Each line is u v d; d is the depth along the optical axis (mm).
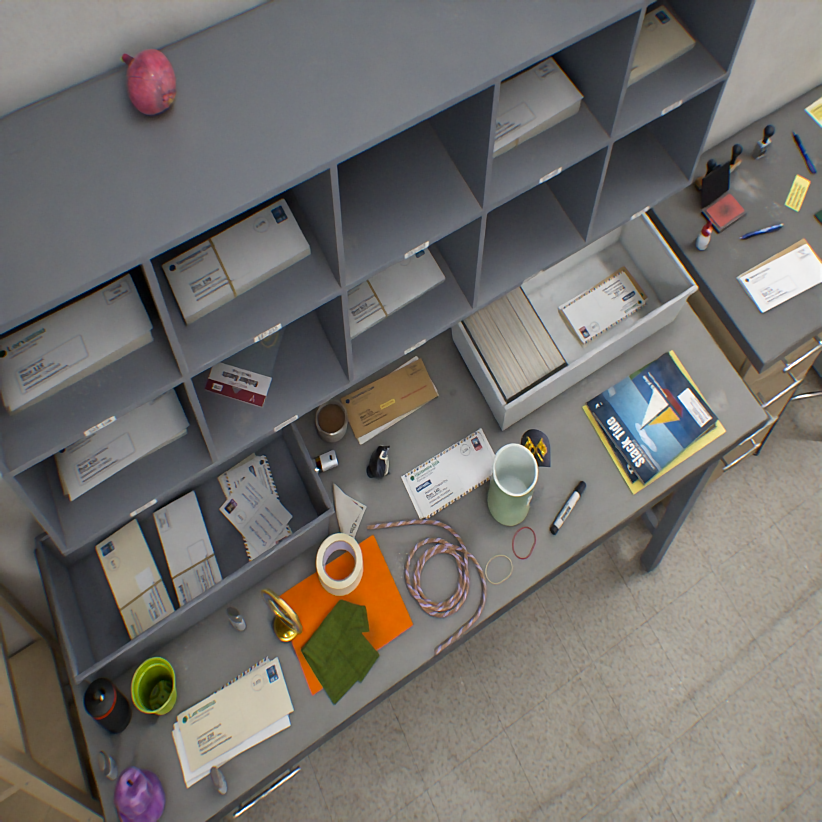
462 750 2609
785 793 2573
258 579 1868
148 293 1369
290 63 1251
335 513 1959
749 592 2844
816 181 2399
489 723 2645
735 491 3005
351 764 2586
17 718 1712
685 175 1825
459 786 2564
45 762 2040
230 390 1577
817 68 2494
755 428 2081
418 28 1288
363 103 1218
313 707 1769
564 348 2162
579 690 2694
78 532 1453
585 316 2197
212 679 1791
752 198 2368
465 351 2094
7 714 1715
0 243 1097
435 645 1830
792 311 2203
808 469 3047
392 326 1648
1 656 1765
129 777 1597
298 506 1961
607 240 2285
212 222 1123
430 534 1940
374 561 1907
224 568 1893
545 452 2035
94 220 1116
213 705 1761
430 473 2003
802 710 2680
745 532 2938
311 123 1199
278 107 1211
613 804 2550
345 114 1208
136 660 1783
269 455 2016
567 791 2564
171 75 1166
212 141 1181
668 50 1620
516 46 1275
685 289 2127
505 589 1887
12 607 1947
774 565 2887
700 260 2271
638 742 2629
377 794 2551
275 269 1382
